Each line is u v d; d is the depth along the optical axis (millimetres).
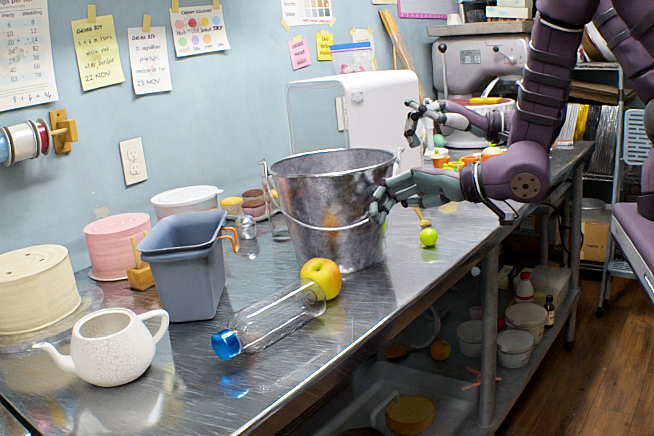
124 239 1137
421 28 2580
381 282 1008
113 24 1325
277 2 1797
